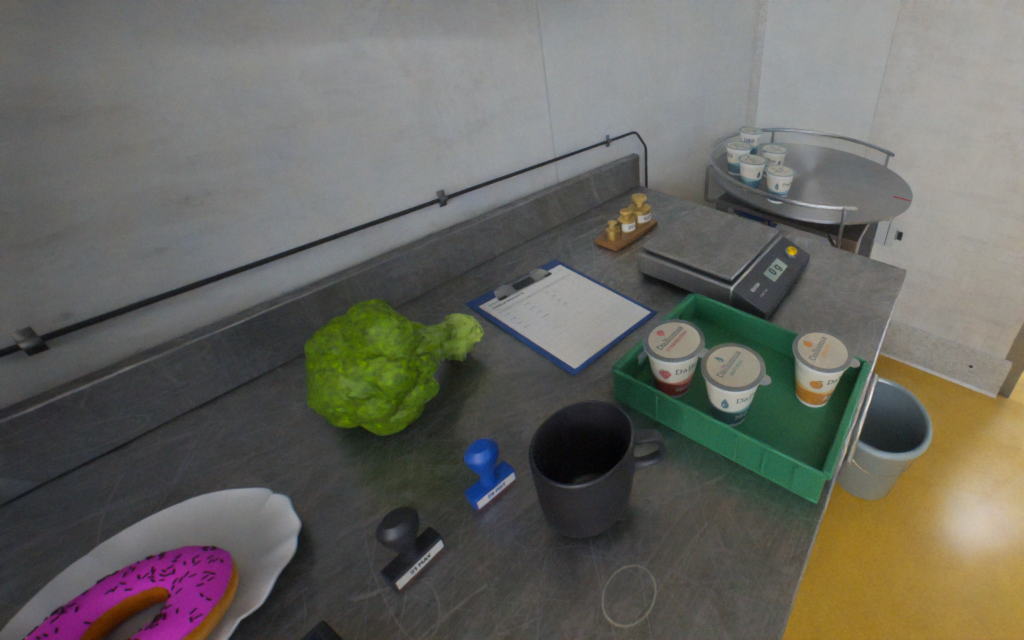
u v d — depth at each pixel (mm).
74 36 410
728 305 736
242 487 441
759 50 1637
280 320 552
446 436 507
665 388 562
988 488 1429
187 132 487
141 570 345
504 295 715
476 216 829
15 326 427
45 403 413
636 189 1113
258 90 527
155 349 474
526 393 567
